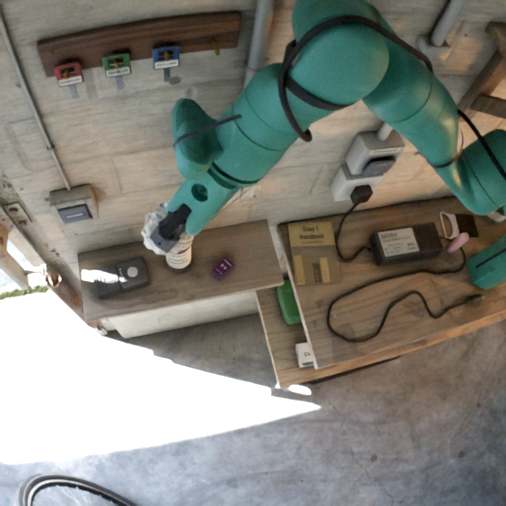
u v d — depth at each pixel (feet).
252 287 3.102
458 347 6.297
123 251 3.085
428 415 5.865
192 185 1.534
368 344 3.182
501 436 5.830
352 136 2.508
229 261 3.092
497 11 1.660
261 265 3.169
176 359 5.788
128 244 3.109
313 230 3.443
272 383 5.820
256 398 5.722
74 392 5.440
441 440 5.740
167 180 2.487
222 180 1.499
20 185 2.114
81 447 5.182
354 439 5.646
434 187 3.501
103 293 2.879
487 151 1.595
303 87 1.107
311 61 1.026
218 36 1.538
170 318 5.325
